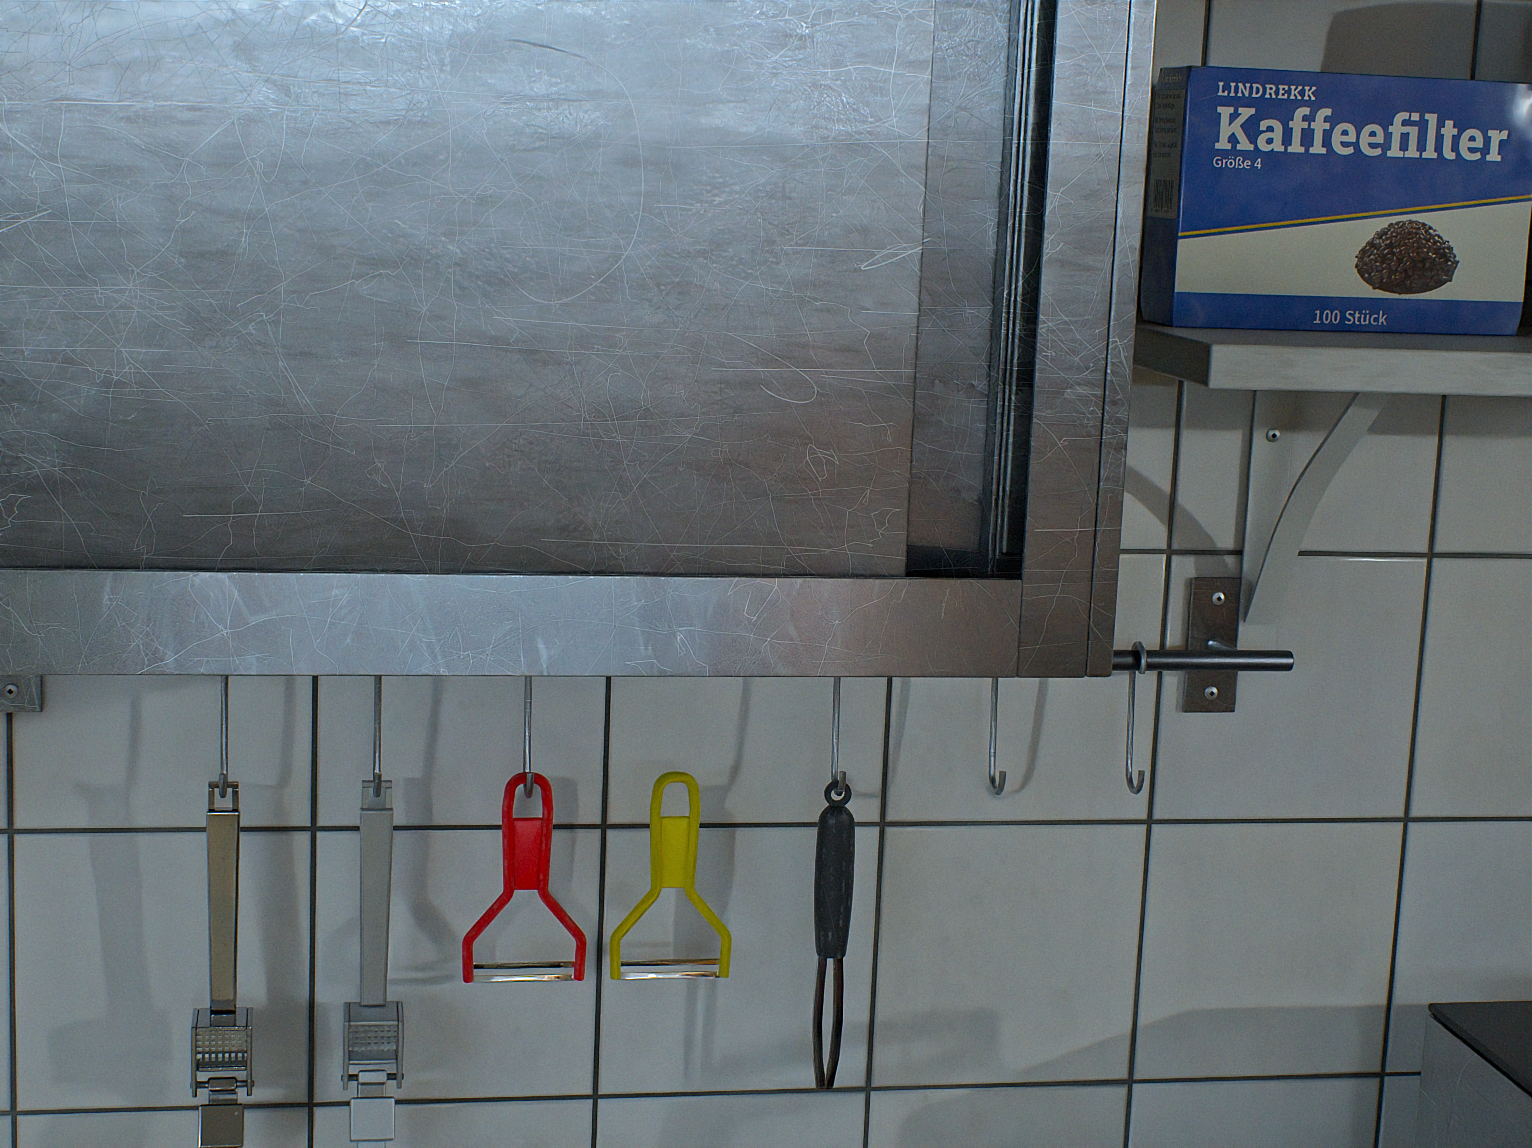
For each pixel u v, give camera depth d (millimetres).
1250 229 1284
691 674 1005
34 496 952
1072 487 1019
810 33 973
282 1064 1377
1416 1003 1495
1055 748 1425
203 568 969
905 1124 1450
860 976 1428
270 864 1356
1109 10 986
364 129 950
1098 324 1008
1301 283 1296
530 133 961
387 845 1316
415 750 1358
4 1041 1347
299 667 976
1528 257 1422
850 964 1426
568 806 1379
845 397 1002
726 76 970
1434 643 1455
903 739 1407
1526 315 1428
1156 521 1411
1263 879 1463
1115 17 987
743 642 1006
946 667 1023
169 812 1340
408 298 964
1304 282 1296
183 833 1345
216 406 958
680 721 1382
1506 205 1316
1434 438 1431
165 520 963
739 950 1412
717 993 1415
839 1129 1443
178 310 949
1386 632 1448
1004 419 1041
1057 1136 1469
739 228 982
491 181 962
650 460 992
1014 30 1018
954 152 1031
